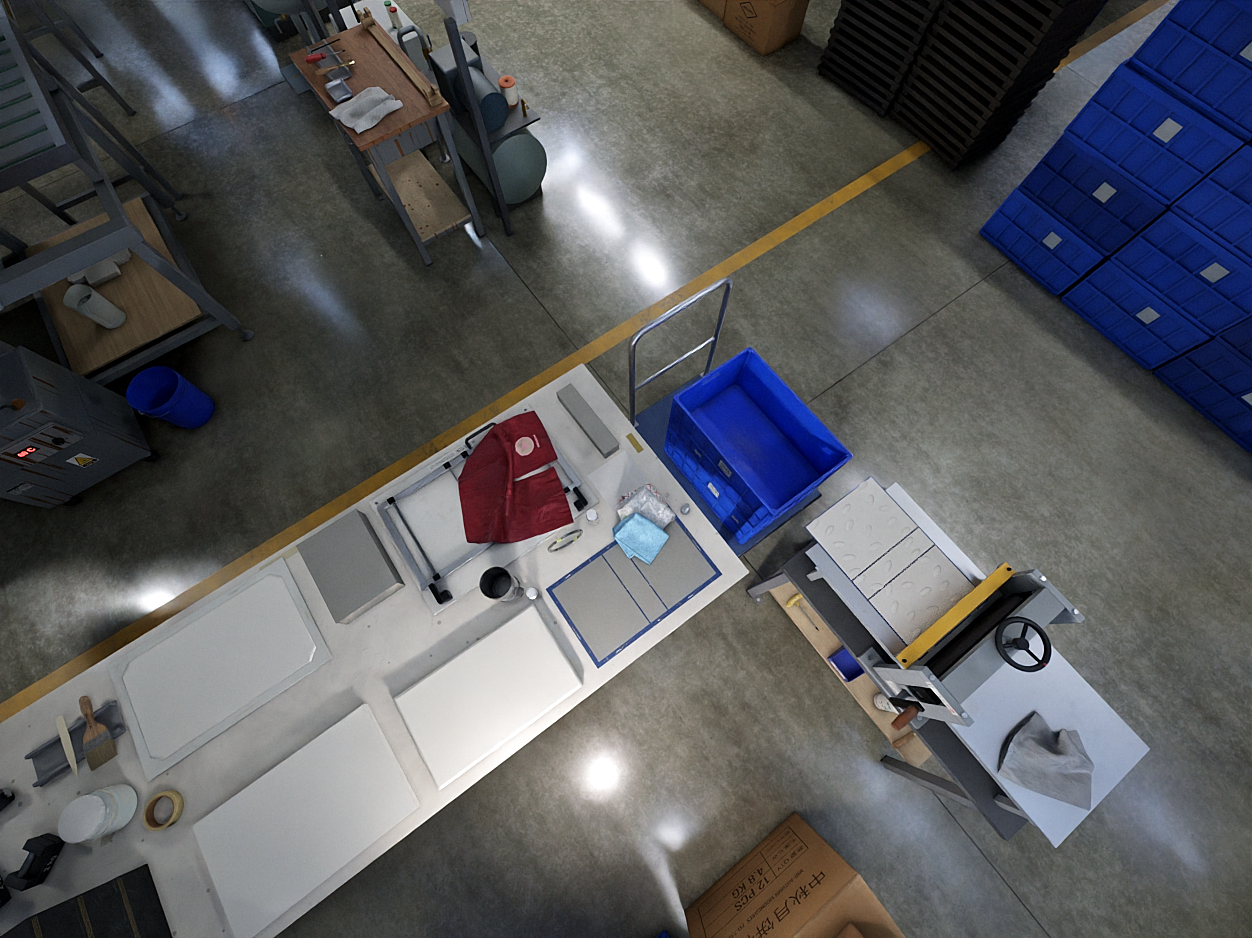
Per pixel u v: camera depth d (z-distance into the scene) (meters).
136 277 2.766
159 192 3.009
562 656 1.549
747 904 1.747
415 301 2.965
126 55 3.717
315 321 2.927
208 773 1.477
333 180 3.287
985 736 1.415
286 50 3.716
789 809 2.100
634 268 3.026
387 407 2.738
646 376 2.782
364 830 1.404
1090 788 1.368
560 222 3.149
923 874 2.021
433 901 2.010
